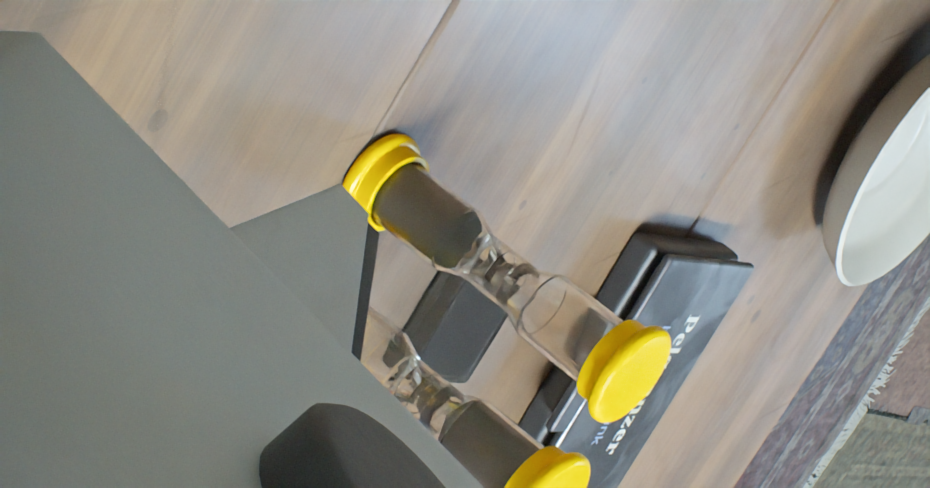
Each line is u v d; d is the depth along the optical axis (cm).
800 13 68.3
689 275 69.4
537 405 69.9
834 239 77.8
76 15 41.1
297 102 48.9
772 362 87.7
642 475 83.5
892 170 83.1
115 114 5.0
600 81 60.2
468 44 53.3
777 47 68.5
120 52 42.8
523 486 49.1
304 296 12.2
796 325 87.2
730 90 67.7
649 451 82.4
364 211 15.4
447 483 5.1
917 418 487.5
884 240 84.3
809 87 72.7
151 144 45.5
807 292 85.7
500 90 56.0
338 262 13.5
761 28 66.6
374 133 52.6
